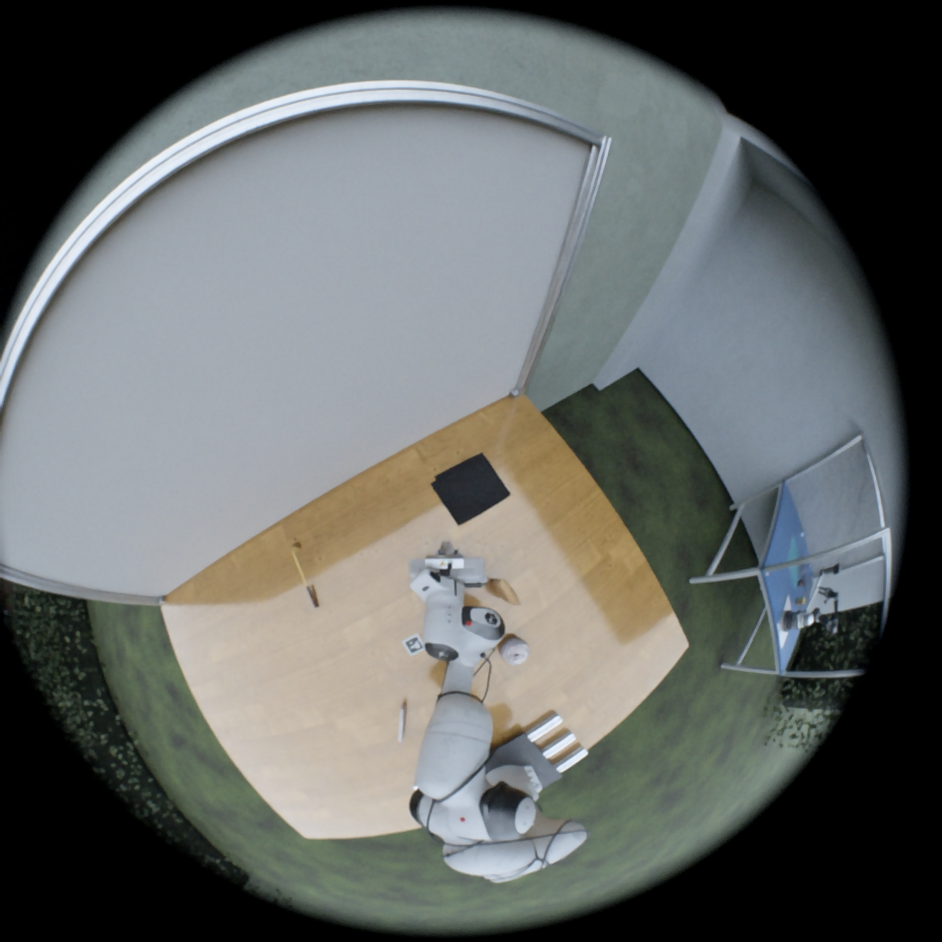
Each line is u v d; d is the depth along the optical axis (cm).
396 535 75.5
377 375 52.2
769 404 99.9
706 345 138.8
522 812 13.6
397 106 9.1
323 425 55.0
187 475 37.9
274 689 54.0
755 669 66.8
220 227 13.4
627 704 51.8
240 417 38.5
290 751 44.1
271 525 75.2
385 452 81.3
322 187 16.6
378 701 56.1
